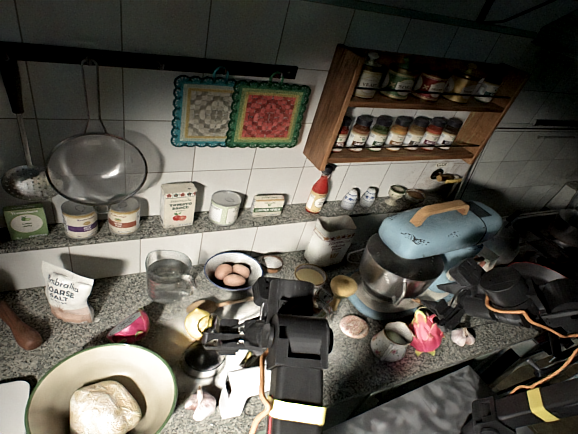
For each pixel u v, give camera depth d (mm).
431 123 1138
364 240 1382
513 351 1294
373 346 974
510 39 1085
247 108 877
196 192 1044
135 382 805
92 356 784
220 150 980
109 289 1008
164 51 771
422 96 1018
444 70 1009
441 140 1191
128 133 860
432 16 935
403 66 946
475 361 1244
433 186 1437
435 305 744
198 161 978
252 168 1059
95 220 919
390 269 1187
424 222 975
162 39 755
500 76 1077
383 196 1365
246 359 836
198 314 916
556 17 1103
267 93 872
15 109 708
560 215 1648
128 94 802
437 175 1377
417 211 1014
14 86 682
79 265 974
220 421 797
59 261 942
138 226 978
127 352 804
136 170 931
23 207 846
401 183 1352
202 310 932
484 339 1120
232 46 813
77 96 768
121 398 744
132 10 703
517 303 637
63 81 741
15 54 677
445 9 951
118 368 808
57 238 910
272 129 940
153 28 736
